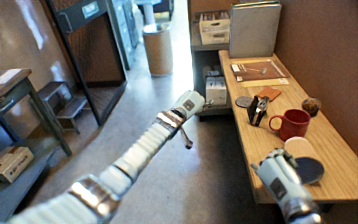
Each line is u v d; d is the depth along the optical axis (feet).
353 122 2.235
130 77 10.720
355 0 2.134
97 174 6.006
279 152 1.629
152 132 1.803
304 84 3.227
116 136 7.228
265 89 3.295
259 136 2.553
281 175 1.495
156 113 8.057
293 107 2.928
